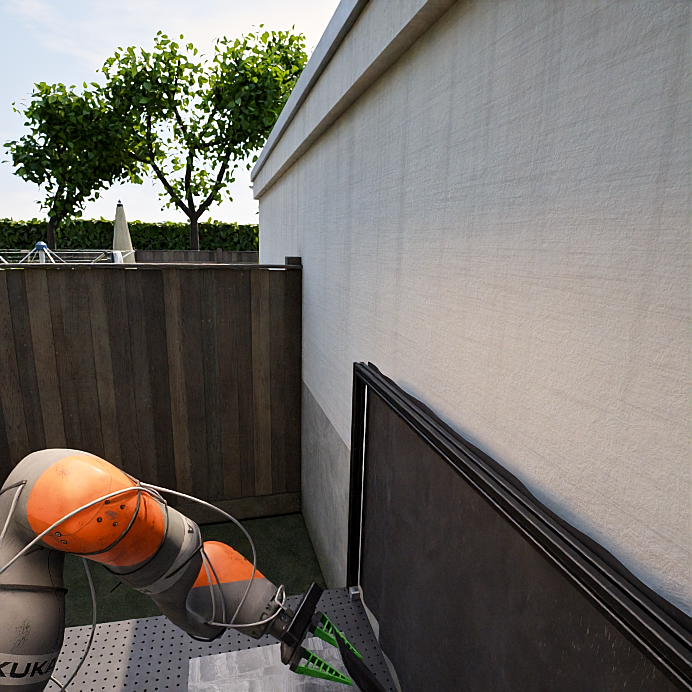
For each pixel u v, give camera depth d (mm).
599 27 581
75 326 2428
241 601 807
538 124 710
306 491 2843
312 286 2438
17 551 570
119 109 10325
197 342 2630
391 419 1080
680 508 504
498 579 665
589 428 636
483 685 708
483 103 853
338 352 1965
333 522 2171
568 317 669
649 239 533
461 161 941
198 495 2836
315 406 2476
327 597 1350
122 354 2528
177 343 2603
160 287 2508
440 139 1023
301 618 800
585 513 646
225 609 814
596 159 604
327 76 1747
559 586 526
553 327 701
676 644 343
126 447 2646
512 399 808
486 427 891
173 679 1060
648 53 516
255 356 2743
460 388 984
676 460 508
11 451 2470
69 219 11518
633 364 563
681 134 485
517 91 755
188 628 783
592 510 633
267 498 2965
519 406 789
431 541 872
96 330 2466
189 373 2656
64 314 2403
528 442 768
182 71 10341
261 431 2859
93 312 2442
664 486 524
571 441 671
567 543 482
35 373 2425
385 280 1394
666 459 521
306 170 2487
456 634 791
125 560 608
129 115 10784
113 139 10623
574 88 633
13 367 2383
